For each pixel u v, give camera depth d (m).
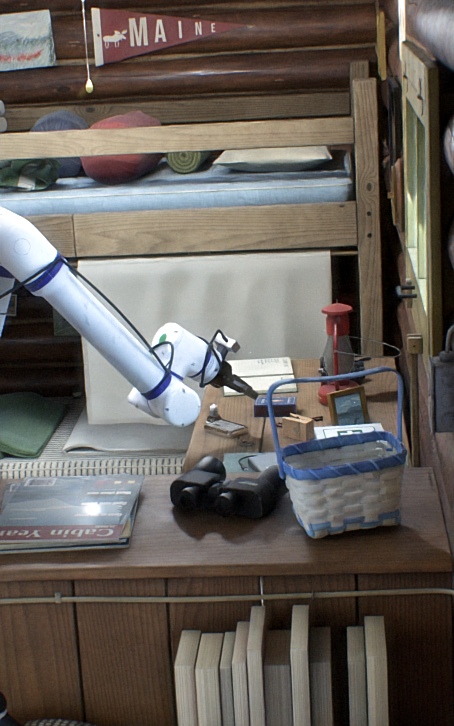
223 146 4.447
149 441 4.982
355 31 5.315
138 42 5.368
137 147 4.467
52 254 3.209
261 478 2.187
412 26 3.242
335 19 5.309
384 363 4.379
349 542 2.043
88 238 4.552
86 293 3.277
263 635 1.936
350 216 4.473
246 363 4.399
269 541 2.063
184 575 1.998
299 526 2.112
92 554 2.052
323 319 5.639
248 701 1.904
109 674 2.061
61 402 5.561
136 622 2.036
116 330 3.318
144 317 5.710
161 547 2.063
